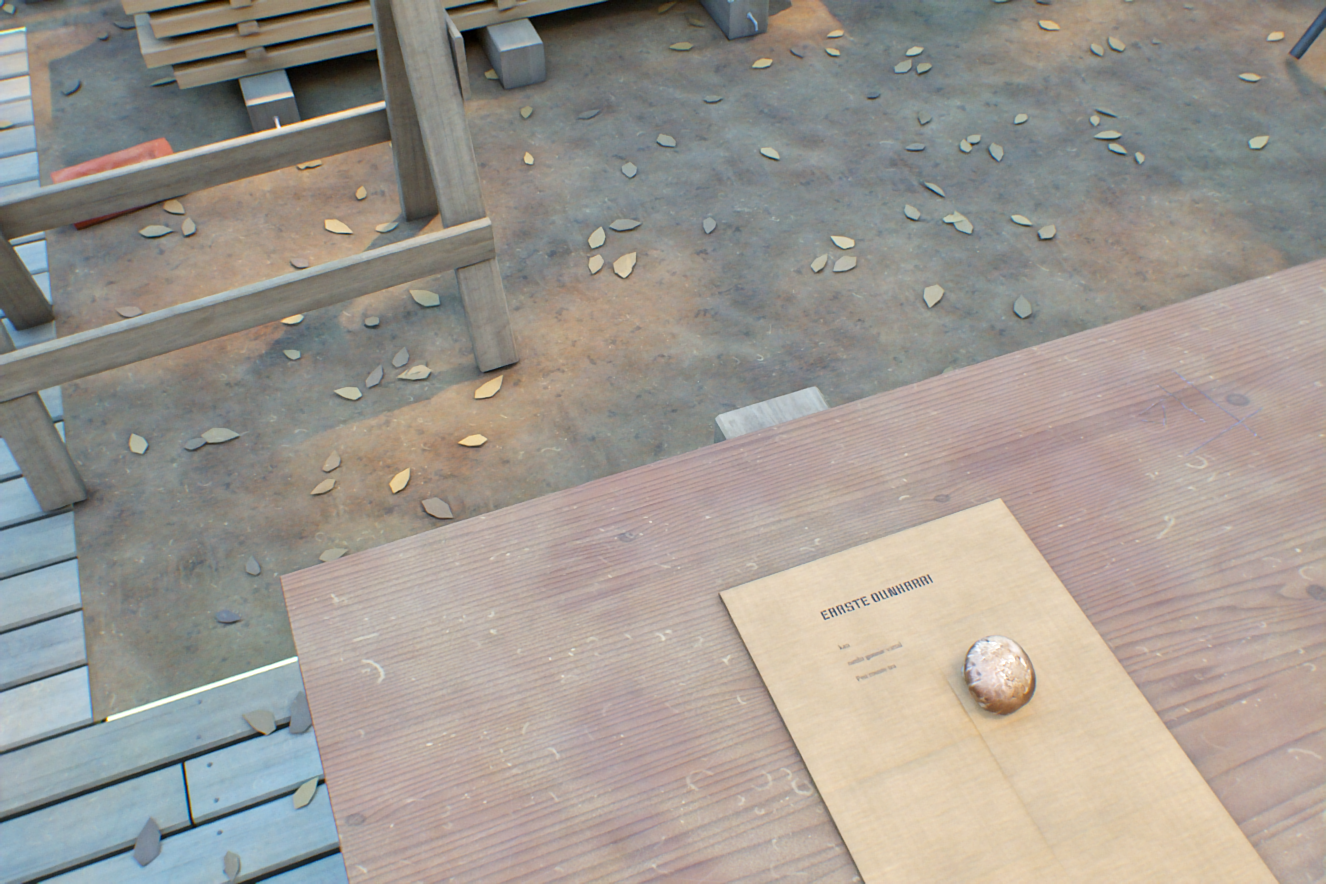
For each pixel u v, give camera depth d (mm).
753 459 868
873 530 827
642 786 709
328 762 720
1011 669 716
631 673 757
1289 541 819
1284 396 904
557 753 723
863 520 832
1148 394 906
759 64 2546
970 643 765
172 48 2278
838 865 678
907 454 870
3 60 2578
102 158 2252
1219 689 748
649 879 674
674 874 676
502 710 741
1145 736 723
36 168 2338
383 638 775
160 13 2245
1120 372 921
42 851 1470
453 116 1728
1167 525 828
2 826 1491
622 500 845
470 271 1866
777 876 675
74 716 1587
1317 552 813
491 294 1901
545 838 689
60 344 1651
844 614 779
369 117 2006
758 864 679
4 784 1526
